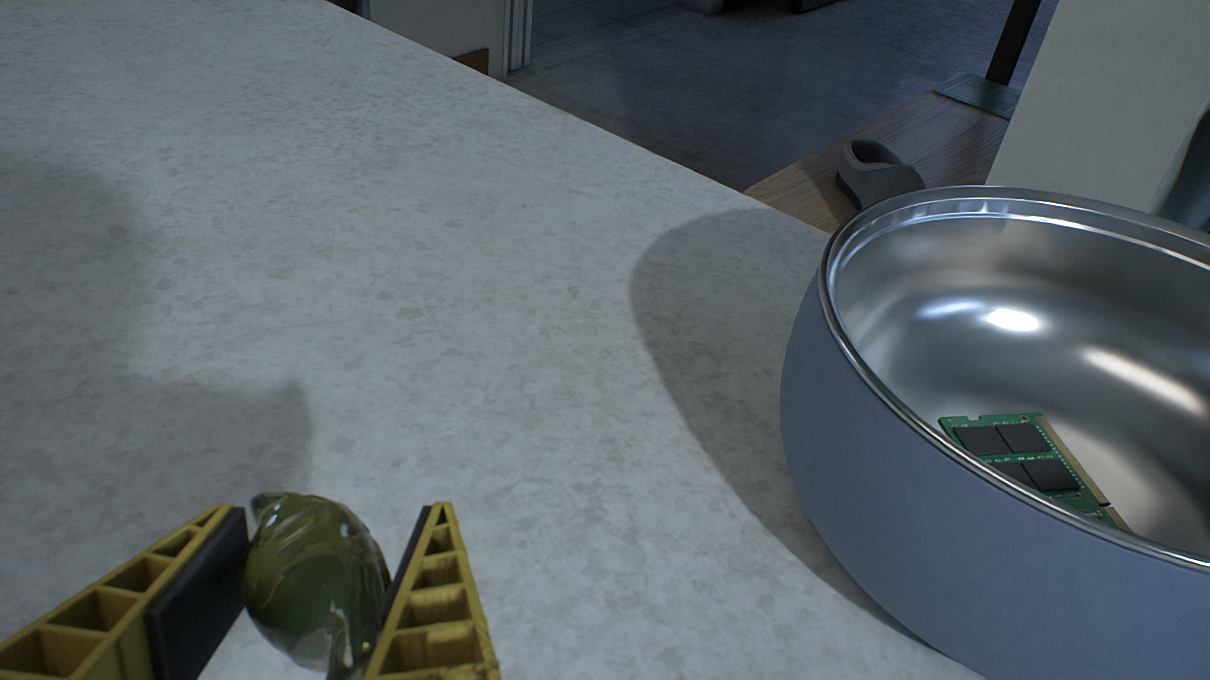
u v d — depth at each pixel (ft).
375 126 1.904
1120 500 1.153
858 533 0.928
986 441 1.179
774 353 1.430
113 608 0.431
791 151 7.595
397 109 1.979
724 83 8.628
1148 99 2.274
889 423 0.865
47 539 1.019
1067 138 2.429
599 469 1.191
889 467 0.870
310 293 1.426
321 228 1.575
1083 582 0.779
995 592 0.827
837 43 9.866
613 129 7.571
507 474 1.167
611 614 1.017
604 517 1.127
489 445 1.204
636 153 1.934
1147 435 1.229
